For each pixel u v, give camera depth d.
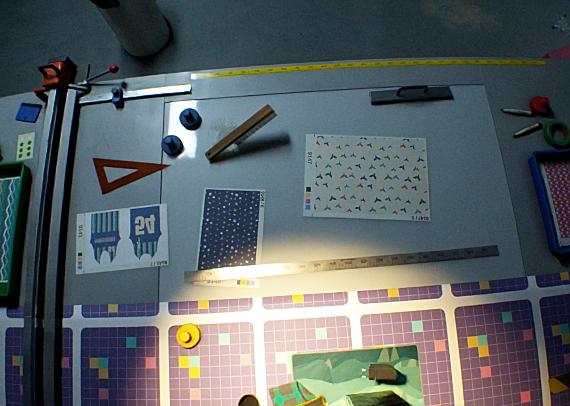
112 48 2.345
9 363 1.034
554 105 1.206
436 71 1.244
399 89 1.176
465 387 0.994
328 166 1.166
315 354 1.027
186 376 1.021
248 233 1.119
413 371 1.008
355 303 1.061
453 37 2.302
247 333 1.048
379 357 1.021
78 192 1.166
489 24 2.328
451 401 0.986
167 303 1.073
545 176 1.135
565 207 1.108
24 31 2.426
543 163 1.146
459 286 1.065
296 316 1.056
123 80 1.265
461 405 0.982
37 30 2.420
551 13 2.357
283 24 2.349
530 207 1.118
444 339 1.029
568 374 0.987
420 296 1.061
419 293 1.063
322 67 1.255
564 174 1.135
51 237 1.081
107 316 1.067
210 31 2.351
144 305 1.073
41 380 1.021
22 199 1.140
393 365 1.014
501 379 0.995
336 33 2.322
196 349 1.039
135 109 1.234
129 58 2.319
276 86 1.241
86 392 1.012
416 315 1.048
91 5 2.453
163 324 1.058
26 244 1.127
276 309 1.062
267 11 2.379
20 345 1.047
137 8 1.929
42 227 1.140
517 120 1.193
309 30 2.332
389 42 2.297
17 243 1.106
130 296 1.080
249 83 1.247
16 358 1.038
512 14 2.351
